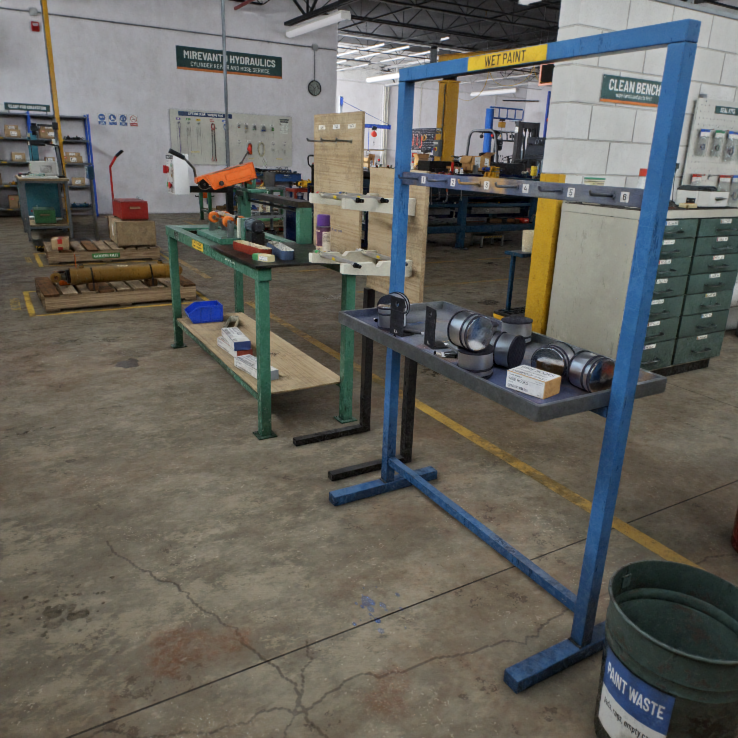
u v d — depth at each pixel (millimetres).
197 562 2030
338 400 3407
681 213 3501
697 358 3989
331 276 6852
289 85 13387
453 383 3725
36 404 3215
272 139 13490
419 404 3388
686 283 3727
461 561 2082
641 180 3943
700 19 3969
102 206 12235
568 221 3760
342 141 2783
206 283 6268
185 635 1723
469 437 3008
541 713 1519
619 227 3459
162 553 2069
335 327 4840
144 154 12347
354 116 2759
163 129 12391
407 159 2112
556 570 2053
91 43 11376
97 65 11521
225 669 1615
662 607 1517
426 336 1879
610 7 3577
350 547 2135
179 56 12158
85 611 1798
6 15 10649
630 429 3166
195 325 4009
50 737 1413
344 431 2965
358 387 3608
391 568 2034
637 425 3218
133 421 3056
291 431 3008
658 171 1302
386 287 2704
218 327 3982
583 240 3682
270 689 1560
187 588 1908
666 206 1330
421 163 12245
